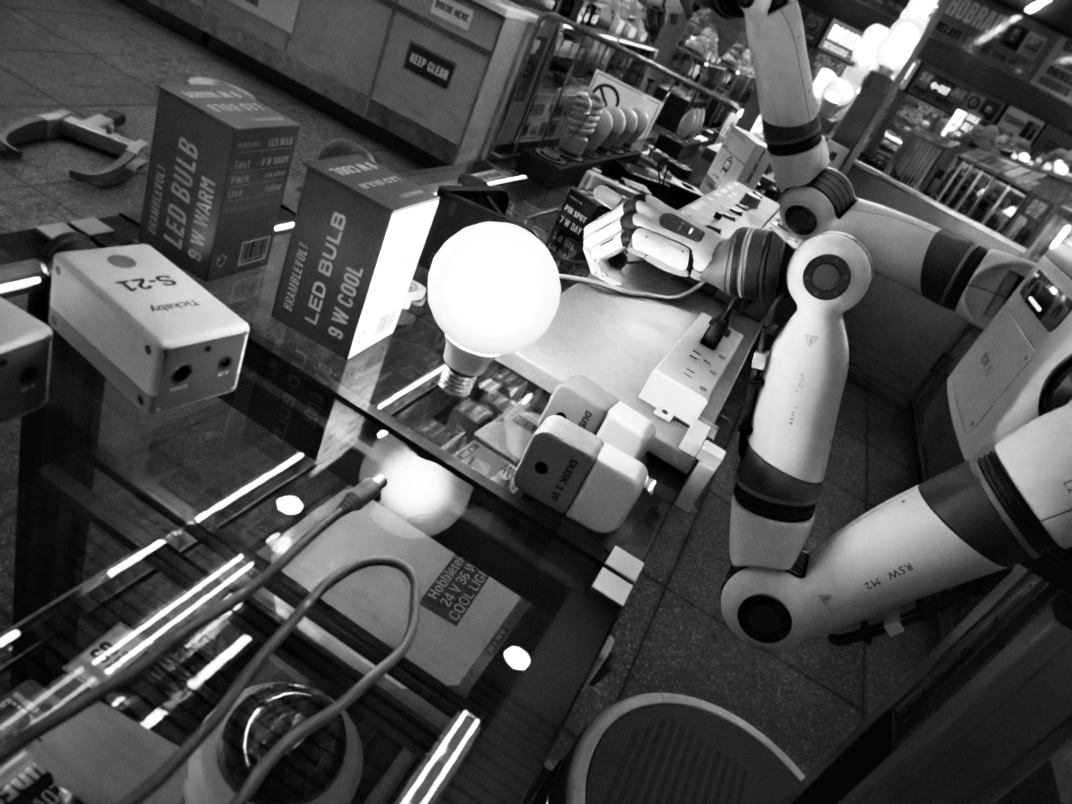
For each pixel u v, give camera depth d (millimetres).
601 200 717
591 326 749
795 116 987
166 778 275
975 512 591
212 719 298
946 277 970
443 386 567
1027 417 666
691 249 645
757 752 1338
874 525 645
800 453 643
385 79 4081
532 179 1187
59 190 2463
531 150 1193
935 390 3815
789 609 669
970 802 889
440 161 4187
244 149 526
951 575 613
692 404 645
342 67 4150
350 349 554
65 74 3295
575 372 651
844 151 2123
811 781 1127
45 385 393
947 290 975
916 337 3982
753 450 667
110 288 425
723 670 1865
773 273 614
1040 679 805
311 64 4215
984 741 856
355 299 535
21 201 2318
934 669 982
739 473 687
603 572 476
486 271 488
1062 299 694
